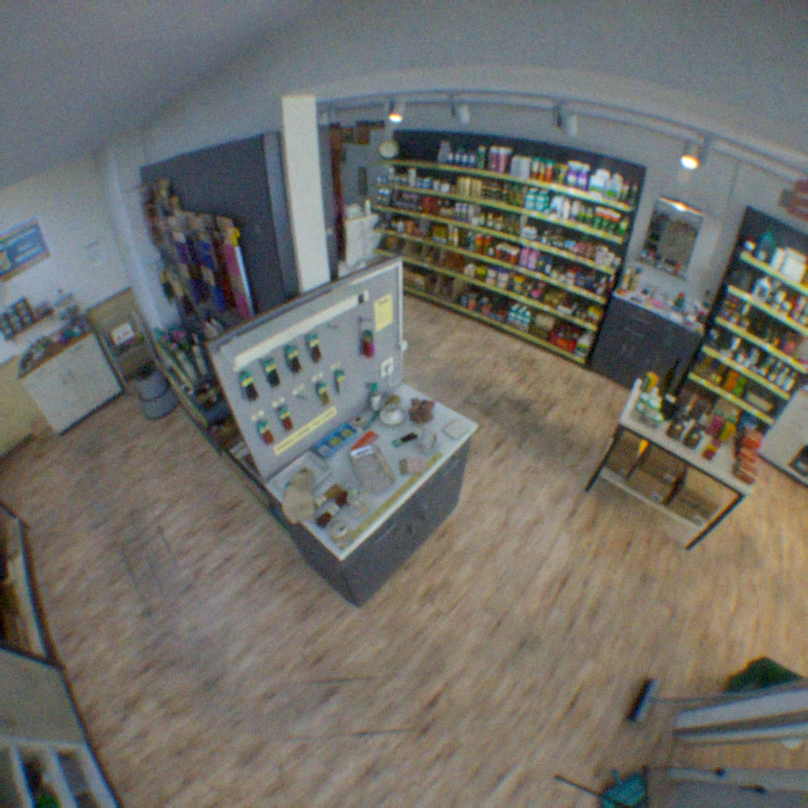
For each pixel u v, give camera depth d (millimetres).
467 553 2128
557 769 1131
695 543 1927
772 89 200
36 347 2397
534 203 3031
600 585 1909
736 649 1399
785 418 2178
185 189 1365
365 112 3918
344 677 1561
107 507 2196
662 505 2085
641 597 1811
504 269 3681
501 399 3169
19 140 679
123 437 2747
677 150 2118
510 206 3118
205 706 1330
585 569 2001
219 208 1228
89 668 1300
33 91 394
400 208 4032
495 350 3727
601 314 3210
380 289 1500
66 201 2065
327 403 1575
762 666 1111
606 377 3433
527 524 2267
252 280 1338
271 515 2138
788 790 438
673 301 2832
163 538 2080
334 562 1398
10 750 533
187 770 1031
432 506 1876
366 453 1601
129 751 1015
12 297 2000
